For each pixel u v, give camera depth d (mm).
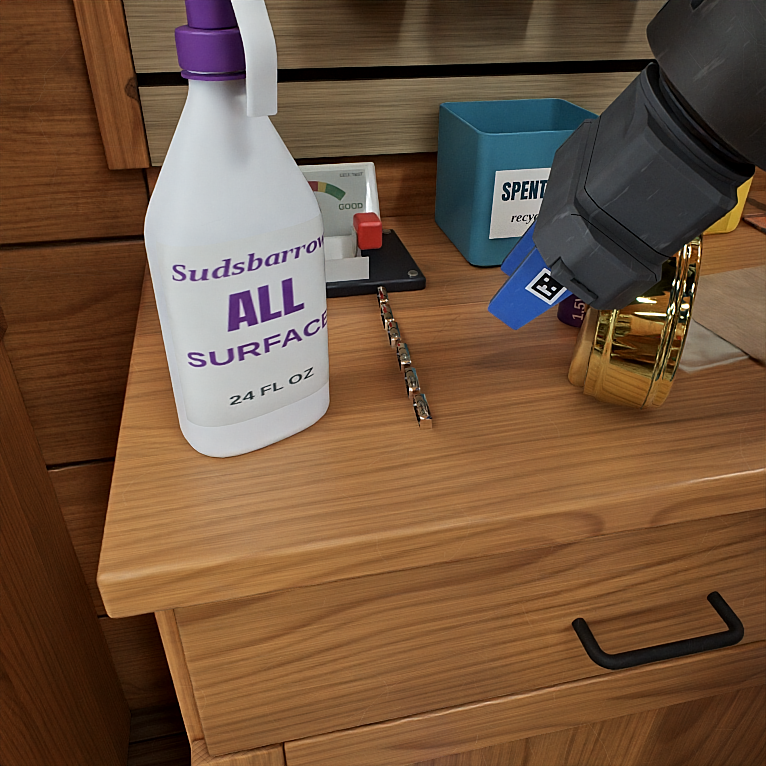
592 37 666
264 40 275
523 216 600
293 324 371
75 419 792
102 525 885
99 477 844
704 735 597
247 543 340
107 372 769
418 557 361
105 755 917
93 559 913
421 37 632
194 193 315
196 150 312
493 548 371
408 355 473
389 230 664
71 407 783
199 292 332
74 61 599
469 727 488
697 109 250
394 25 621
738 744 624
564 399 448
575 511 369
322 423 424
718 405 444
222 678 396
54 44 589
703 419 431
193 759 442
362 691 434
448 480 381
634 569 427
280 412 394
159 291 345
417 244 671
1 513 654
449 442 409
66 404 779
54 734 729
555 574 412
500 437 414
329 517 356
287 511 359
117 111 605
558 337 518
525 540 373
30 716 667
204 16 292
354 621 394
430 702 458
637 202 278
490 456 399
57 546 815
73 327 731
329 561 348
